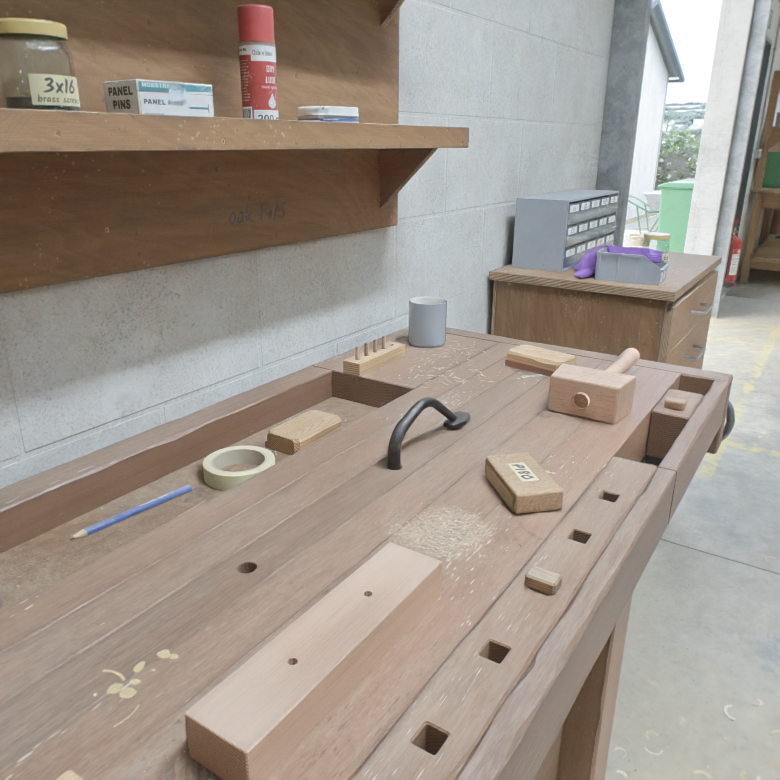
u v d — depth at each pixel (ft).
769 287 21.386
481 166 5.977
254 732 1.502
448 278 5.867
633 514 2.647
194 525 2.557
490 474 2.869
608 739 3.491
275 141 2.997
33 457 2.995
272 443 3.581
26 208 2.691
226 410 3.650
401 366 4.377
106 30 2.824
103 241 2.997
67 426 3.104
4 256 2.656
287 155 3.846
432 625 2.034
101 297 3.123
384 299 5.094
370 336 5.032
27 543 2.757
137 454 3.158
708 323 7.459
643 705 5.480
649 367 4.381
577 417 3.578
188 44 3.166
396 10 4.268
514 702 1.756
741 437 10.477
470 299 6.300
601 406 3.486
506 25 5.861
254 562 2.335
